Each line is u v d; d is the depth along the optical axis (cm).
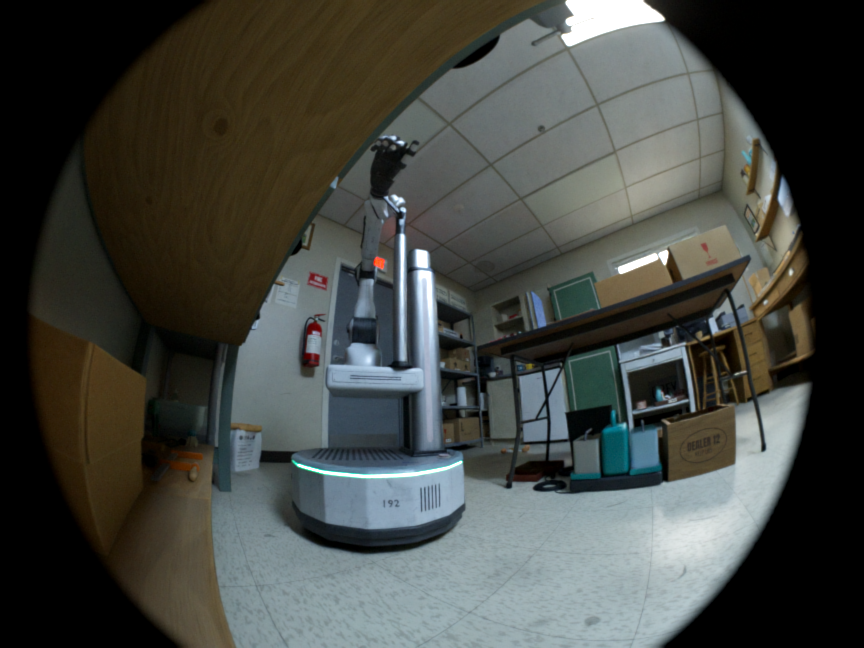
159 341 112.0
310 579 36.6
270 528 58.8
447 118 166.8
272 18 8.8
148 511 15.6
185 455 50.7
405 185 237.9
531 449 232.4
